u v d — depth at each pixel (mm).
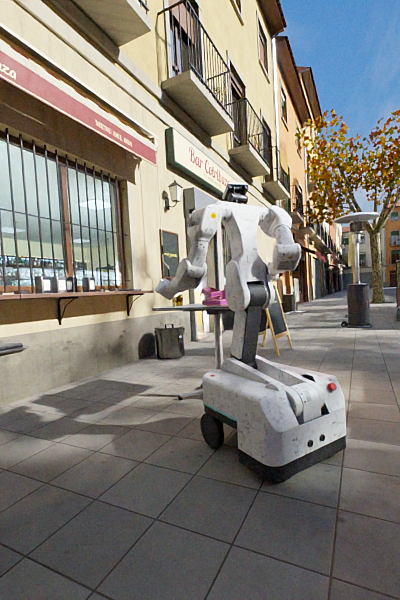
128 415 2177
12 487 1403
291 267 1683
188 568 943
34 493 1350
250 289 1602
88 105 3026
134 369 3530
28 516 1208
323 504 1188
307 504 1193
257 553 983
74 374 3152
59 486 1391
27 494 1346
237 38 7871
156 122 4576
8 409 2429
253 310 1647
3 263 2591
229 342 5034
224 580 897
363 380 2686
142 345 4139
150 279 4341
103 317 3531
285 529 1075
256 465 1327
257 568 930
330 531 1056
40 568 970
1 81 2583
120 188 4003
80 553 1019
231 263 1616
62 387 2959
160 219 4169
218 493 1285
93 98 3172
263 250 9483
